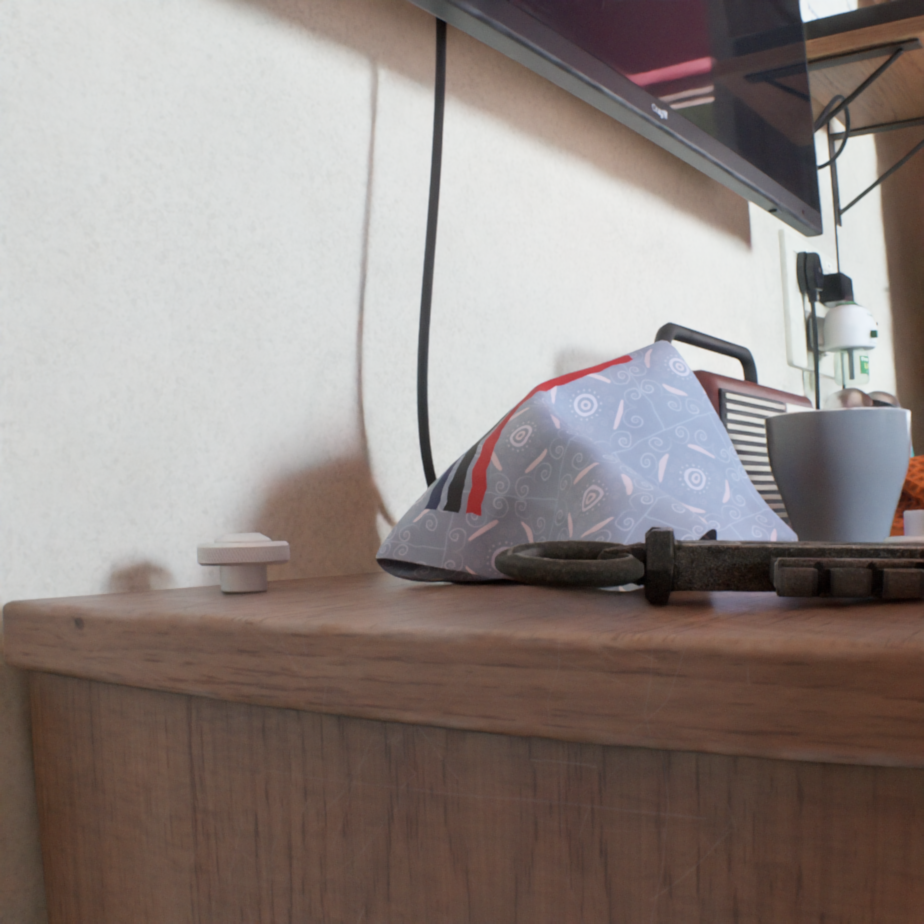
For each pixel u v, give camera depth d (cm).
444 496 42.9
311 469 53.5
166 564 45.8
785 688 20.7
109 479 43.6
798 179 94.9
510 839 25.6
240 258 50.3
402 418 59.6
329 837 29.1
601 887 24.1
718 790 22.5
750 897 21.9
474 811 26.2
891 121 126.6
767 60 90.8
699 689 21.8
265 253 51.6
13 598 39.6
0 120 39.8
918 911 19.8
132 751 34.3
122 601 36.8
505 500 41.6
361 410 56.8
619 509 36.5
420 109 62.3
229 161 49.9
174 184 47.1
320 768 29.3
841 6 140.2
